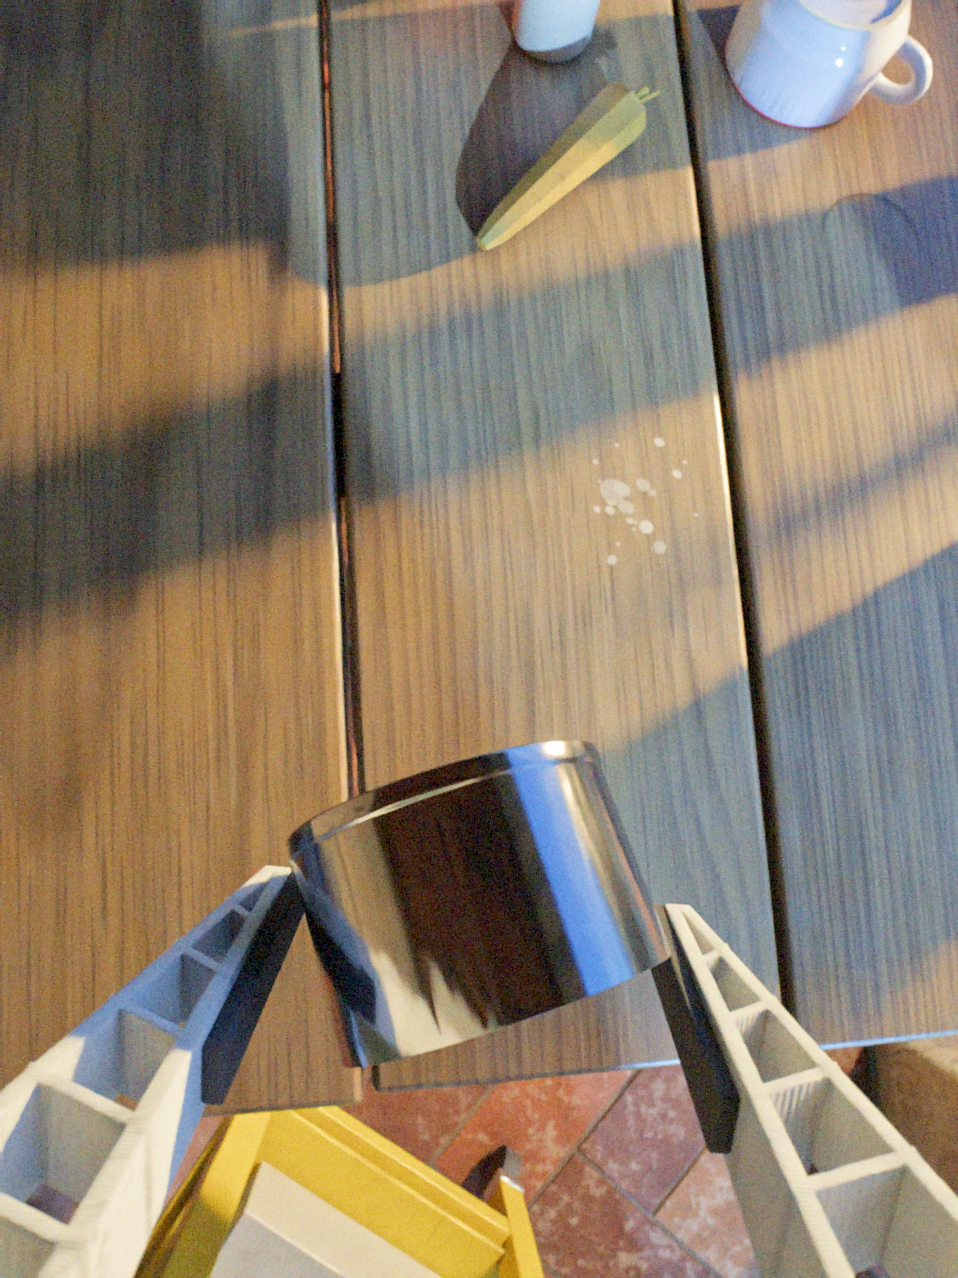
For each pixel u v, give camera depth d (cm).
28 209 44.6
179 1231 60.5
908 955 42.5
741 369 46.2
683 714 43.3
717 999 8.0
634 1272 109.9
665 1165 112.0
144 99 45.9
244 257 45.0
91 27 46.3
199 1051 6.8
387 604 43.0
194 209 45.2
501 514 44.1
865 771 43.6
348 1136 90.8
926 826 43.5
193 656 42.0
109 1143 5.9
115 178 45.2
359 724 42.2
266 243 45.2
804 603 44.6
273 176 45.8
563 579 43.9
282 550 43.0
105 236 44.7
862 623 44.7
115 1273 5.3
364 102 46.8
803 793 43.2
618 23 48.7
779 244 47.4
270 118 46.3
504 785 7.5
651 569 44.3
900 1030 41.9
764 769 43.8
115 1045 7.0
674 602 44.1
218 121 46.0
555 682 43.1
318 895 7.8
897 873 43.0
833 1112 6.8
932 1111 101.5
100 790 40.8
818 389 46.4
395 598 43.1
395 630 42.9
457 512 44.0
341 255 45.5
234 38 46.8
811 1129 7.0
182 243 44.9
